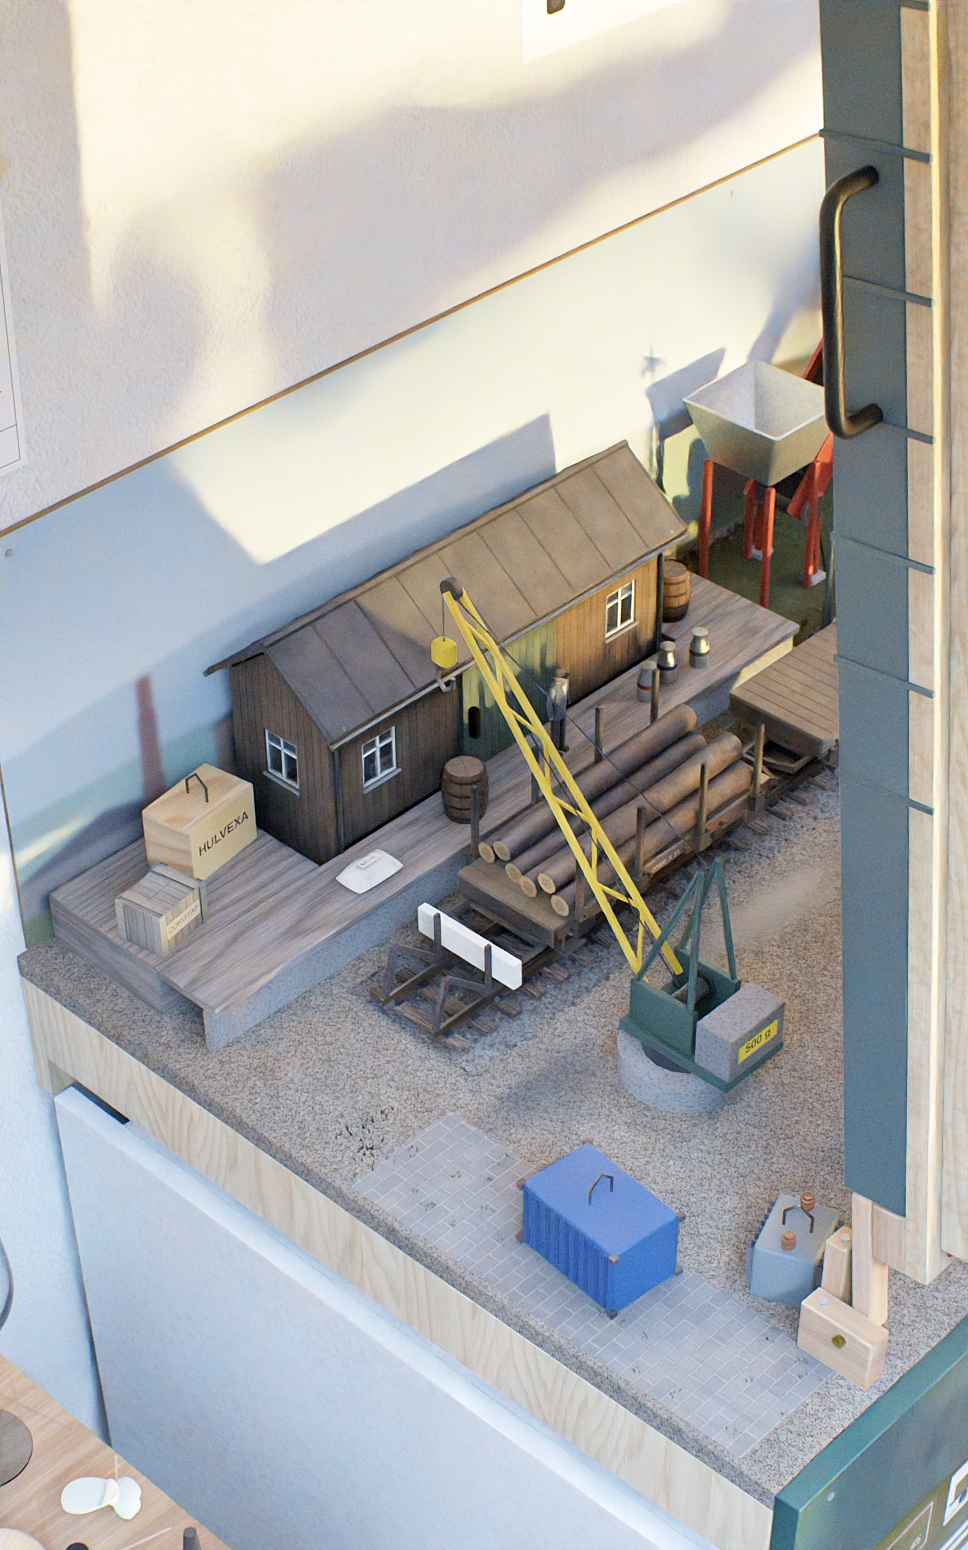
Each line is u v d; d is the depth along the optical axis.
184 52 1.675
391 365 1.946
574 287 2.065
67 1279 2.137
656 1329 1.635
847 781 1.388
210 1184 1.920
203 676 1.940
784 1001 1.759
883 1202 1.528
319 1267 1.856
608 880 1.871
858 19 1.153
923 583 1.285
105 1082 1.913
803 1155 1.754
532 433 2.105
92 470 1.776
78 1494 1.564
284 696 1.890
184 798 1.913
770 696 2.061
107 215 1.688
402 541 2.043
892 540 1.286
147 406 1.788
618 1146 1.764
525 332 2.044
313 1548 2.043
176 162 1.711
